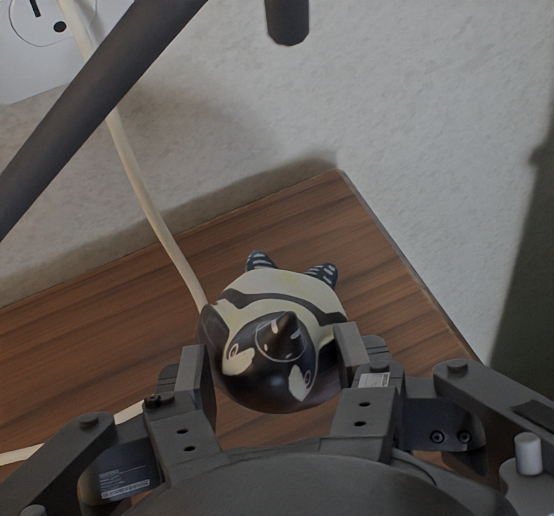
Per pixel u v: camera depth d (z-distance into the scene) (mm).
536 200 629
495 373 201
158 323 411
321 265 306
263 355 226
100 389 392
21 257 433
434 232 597
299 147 466
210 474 123
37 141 74
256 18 387
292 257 427
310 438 187
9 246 424
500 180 585
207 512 113
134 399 388
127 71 66
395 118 485
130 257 435
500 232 640
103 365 400
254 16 386
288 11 71
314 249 429
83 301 422
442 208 579
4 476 372
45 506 178
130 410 380
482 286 695
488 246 648
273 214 444
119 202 435
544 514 157
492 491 156
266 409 235
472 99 504
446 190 564
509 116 534
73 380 396
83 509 206
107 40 65
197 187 453
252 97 423
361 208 441
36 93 357
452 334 394
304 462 121
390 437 173
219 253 432
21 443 380
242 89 416
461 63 475
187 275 339
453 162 544
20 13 326
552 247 699
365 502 112
